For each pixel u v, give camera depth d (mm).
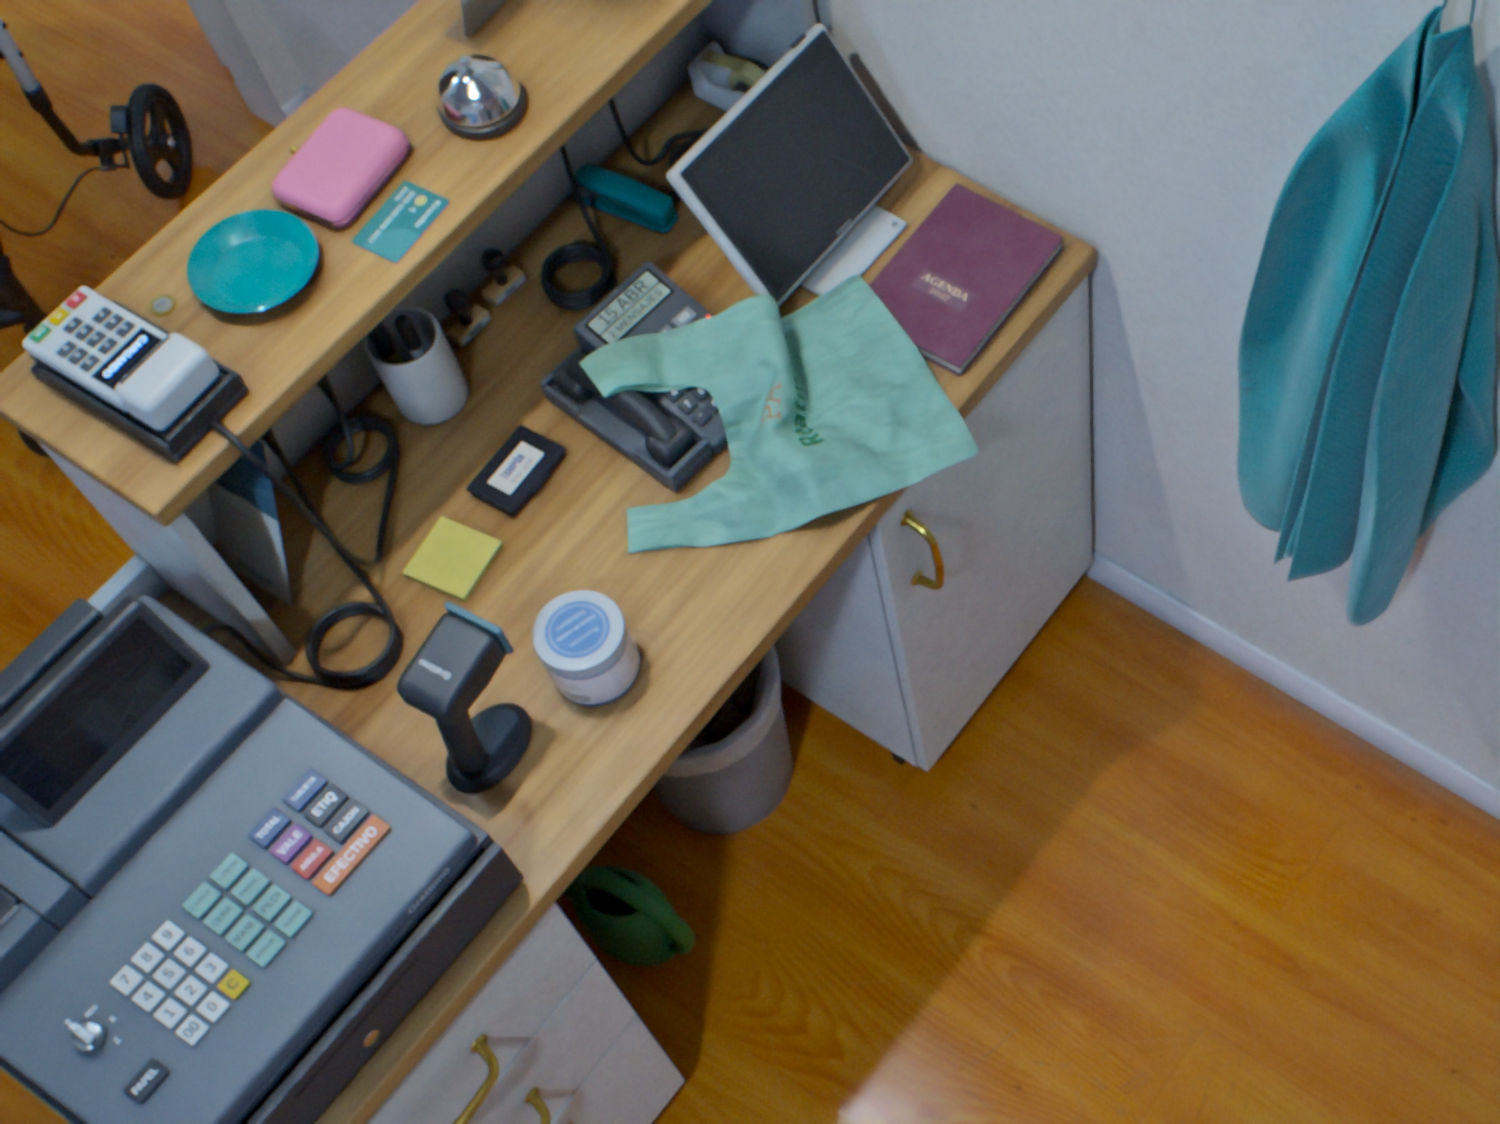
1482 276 1765
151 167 2992
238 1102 1598
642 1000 2534
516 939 1800
